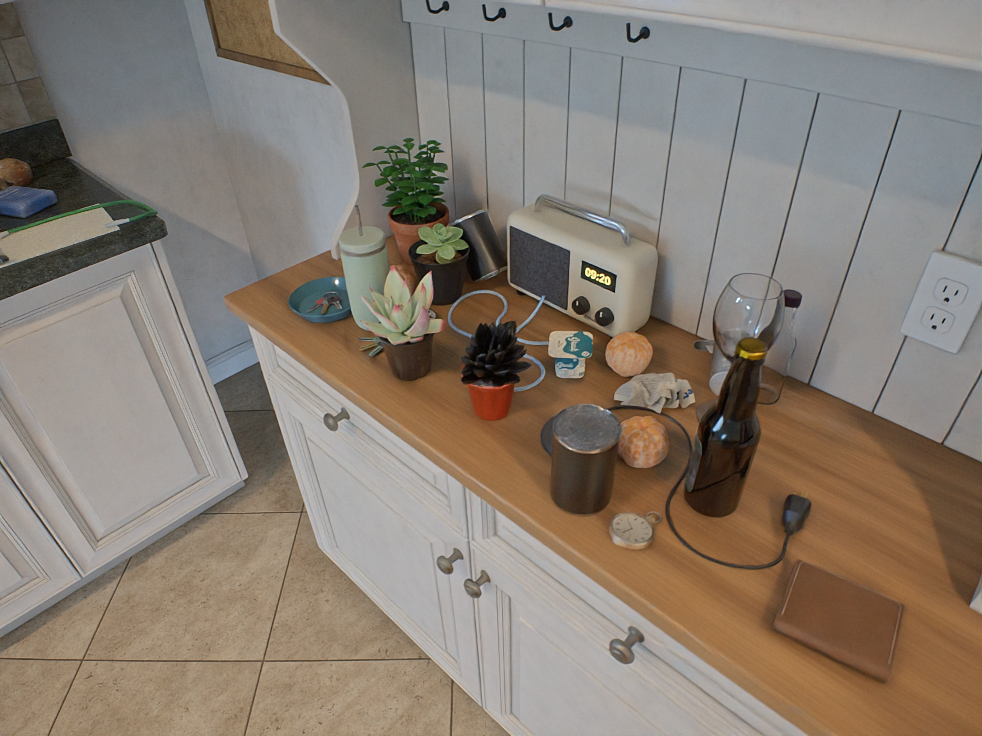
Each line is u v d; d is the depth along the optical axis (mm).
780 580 676
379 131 1209
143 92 1774
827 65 701
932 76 634
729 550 709
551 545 743
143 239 1320
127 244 1300
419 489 999
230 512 1868
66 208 1403
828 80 707
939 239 716
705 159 878
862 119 715
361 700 1427
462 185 1263
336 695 1437
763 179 833
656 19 542
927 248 729
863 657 586
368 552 1357
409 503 1066
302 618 1593
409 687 1449
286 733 1371
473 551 966
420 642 1413
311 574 1695
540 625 943
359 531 1332
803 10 464
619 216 1029
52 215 1376
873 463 803
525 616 961
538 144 1077
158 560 1737
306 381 1136
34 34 1529
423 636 1375
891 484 775
